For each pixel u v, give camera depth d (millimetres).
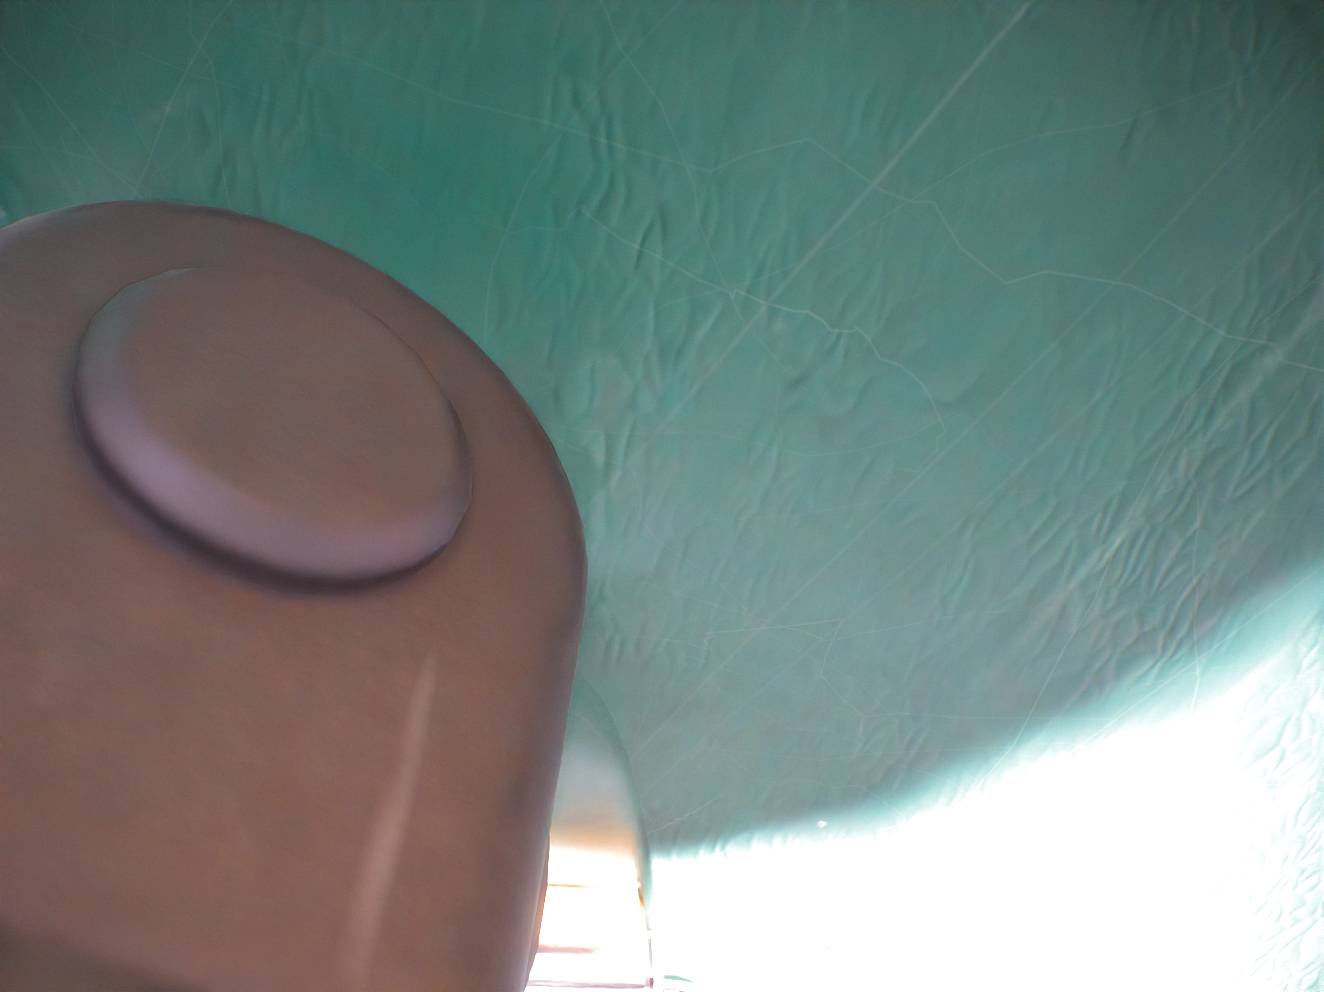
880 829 109
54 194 76
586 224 76
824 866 112
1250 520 86
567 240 76
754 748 103
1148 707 98
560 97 71
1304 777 102
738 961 122
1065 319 77
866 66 68
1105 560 89
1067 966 119
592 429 85
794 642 96
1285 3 63
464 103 71
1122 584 90
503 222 76
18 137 73
